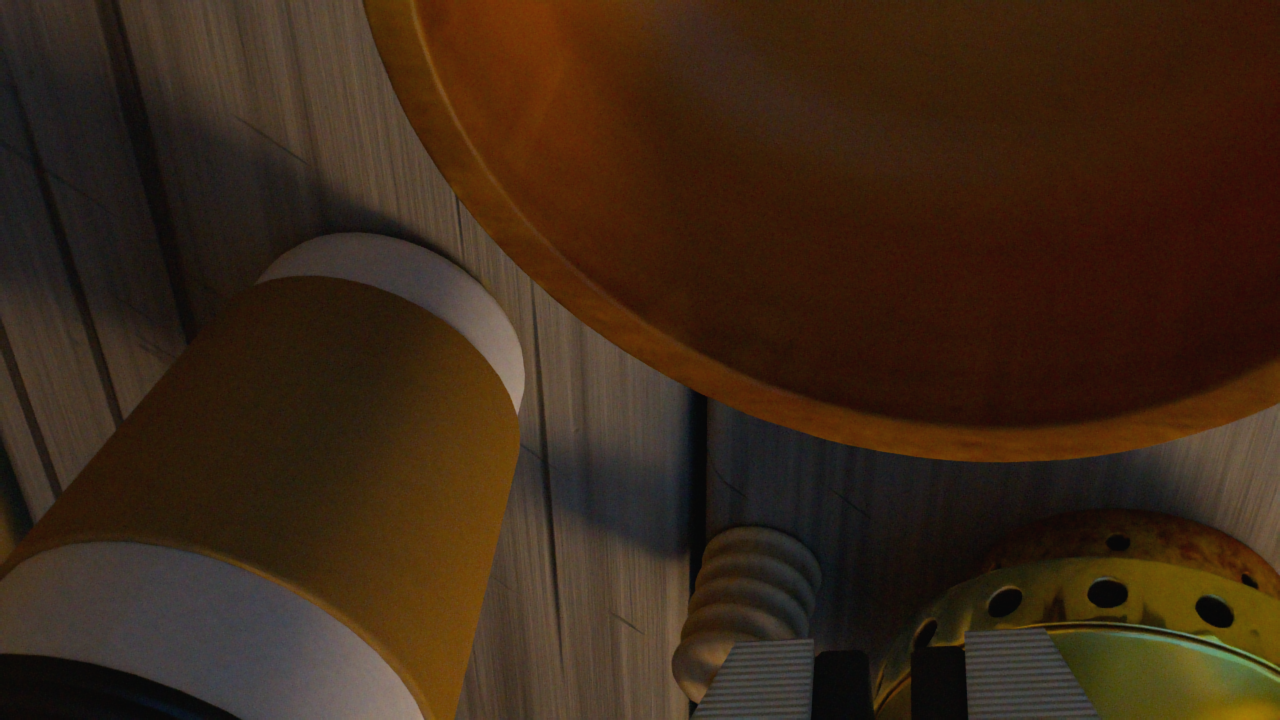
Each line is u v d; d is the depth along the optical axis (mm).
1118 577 258
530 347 286
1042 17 217
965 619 265
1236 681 253
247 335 250
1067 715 63
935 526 294
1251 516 277
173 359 306
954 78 225
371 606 224
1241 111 216
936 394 210
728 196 226
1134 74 219
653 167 221
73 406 320
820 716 65
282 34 254
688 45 227
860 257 226
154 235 286
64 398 319
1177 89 219
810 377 211
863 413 208
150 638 207
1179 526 279
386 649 223
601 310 206
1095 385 204
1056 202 228
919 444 209
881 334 217
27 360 314
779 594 293
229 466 228
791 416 211
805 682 66
